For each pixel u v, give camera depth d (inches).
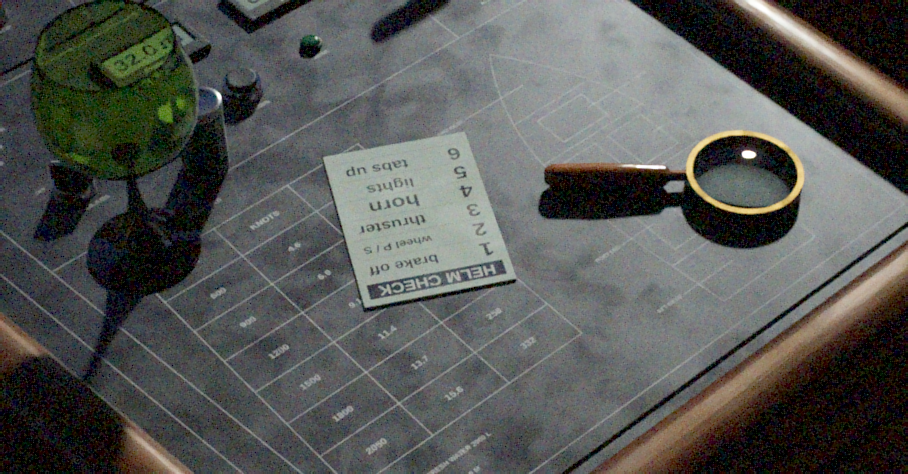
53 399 47.51
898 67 110.57
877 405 53.52
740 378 47.68
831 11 114.01
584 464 47.22
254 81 55.90
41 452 47.55
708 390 47.54
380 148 54.65
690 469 46.00
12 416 47.78
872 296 49.46
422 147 54.65
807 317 49.12
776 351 48.25
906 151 53.72
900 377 53.50
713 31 57.95
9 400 47.81
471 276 51.27
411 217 52.78
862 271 51.43
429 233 52.36
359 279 51.25
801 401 47.72
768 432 47.26
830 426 52.01
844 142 54.80
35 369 48.17
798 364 47.96
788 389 47.56
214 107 52.45
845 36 112.46
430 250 51.93
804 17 113.67
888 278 49.87
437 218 52.74
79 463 46.51
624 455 46.18
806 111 55.69
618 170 53.04
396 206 53.08
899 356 51.62
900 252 50.56
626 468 45.85
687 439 46.42
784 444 49.65
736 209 52.22
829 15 113.76
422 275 51.32
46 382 47.88
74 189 53.15
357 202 53.20
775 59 56.31
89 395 47.66
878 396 53.18
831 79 55.22
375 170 54.05
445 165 54.14
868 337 48.77
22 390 47.78
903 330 49.49
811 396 47.88
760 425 47.06
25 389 47.77
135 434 46.81
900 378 53.54
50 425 47.11
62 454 46.83
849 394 50.74
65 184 53.19
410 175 53.89
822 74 55.38
